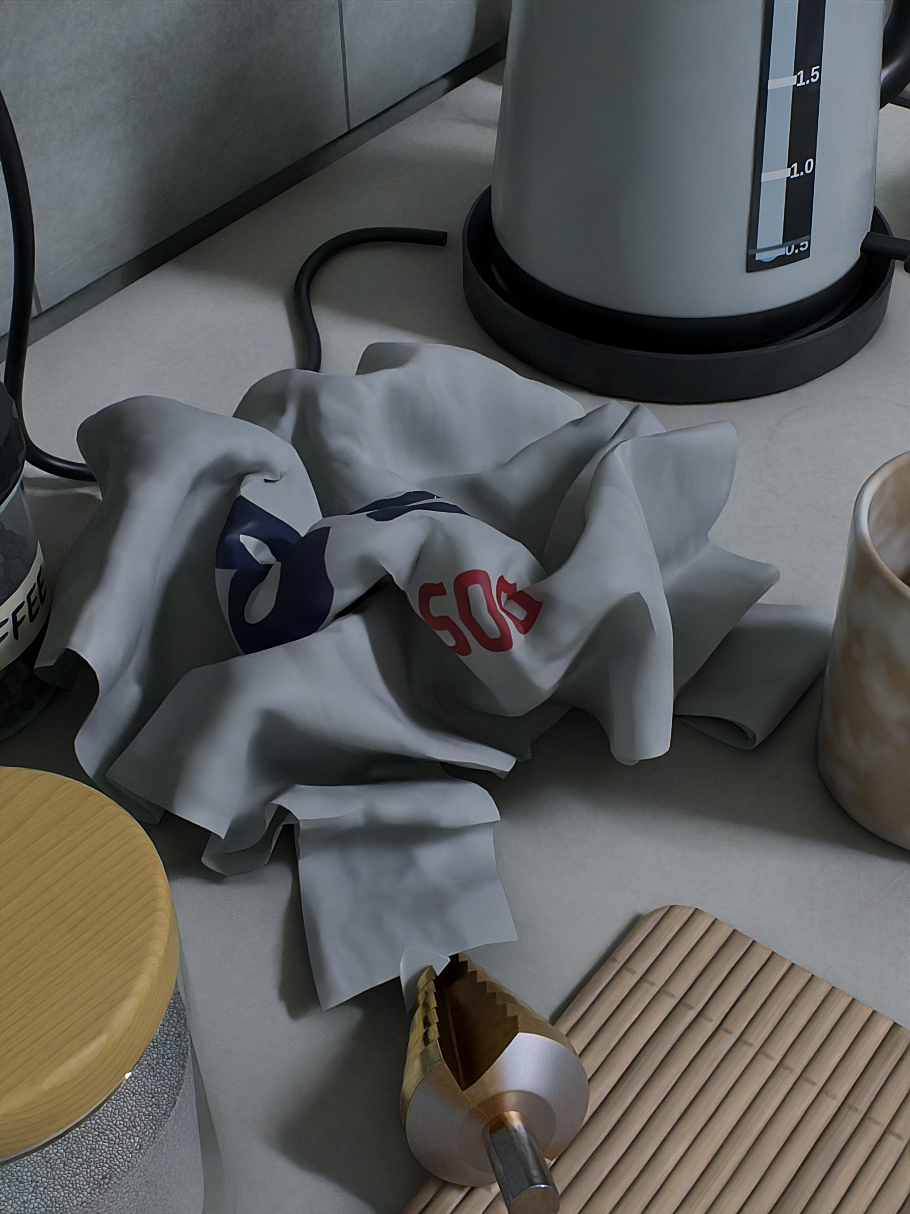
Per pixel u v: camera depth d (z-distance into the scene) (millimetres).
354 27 755
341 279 692
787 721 500
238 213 756
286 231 722
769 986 426
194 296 684
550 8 562
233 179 732
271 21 708
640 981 428
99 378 642
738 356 605
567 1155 392
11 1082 282
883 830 459
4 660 481
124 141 668
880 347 646
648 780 484
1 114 471
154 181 692
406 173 758
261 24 704
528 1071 367
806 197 585
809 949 439
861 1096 402
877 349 645
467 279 663
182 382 639
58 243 663
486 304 646
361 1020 426
